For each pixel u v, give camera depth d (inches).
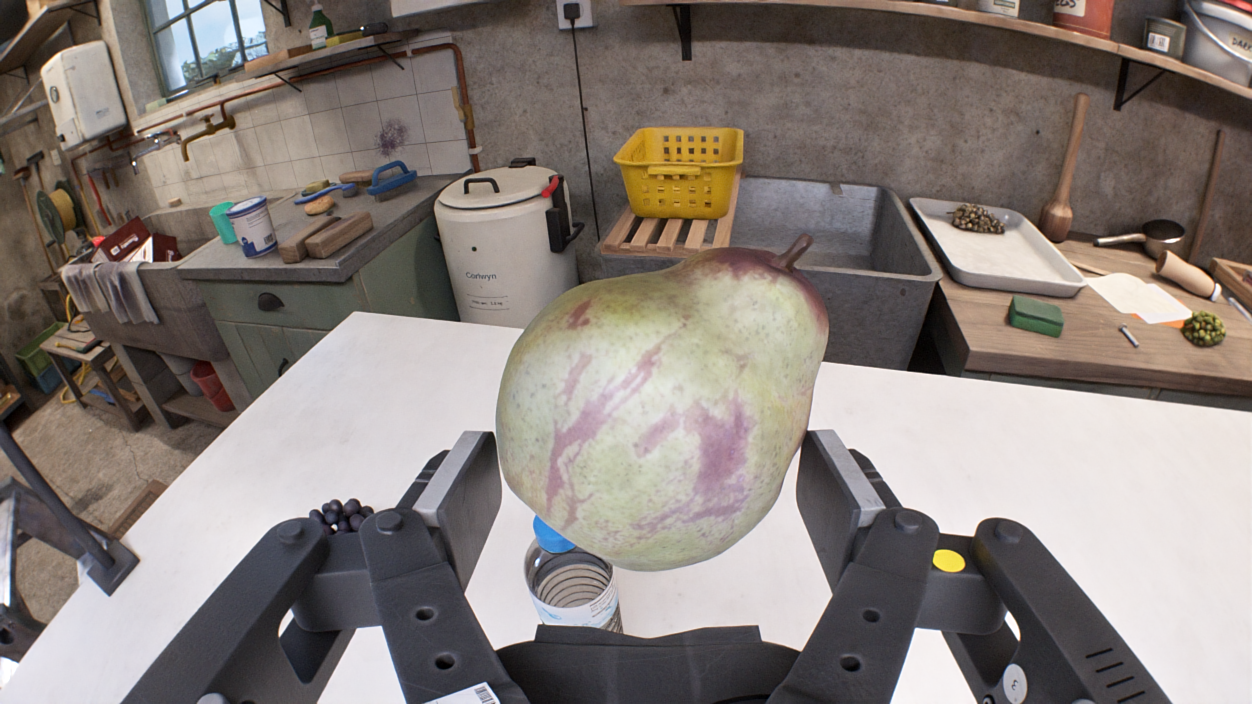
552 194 45.53
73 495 61.68
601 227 59.29
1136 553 14.60
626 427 3.81
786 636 15.14
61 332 75.49
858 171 48.52
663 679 2.32
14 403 76.25
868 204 47.96
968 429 21.59
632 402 3.82
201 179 68.89
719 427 3.94
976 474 19.43
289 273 41.44
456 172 59.00
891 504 3.86
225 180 67.82
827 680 1.99
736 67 45.91
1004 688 2.42
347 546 3.48
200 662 2.07
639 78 48.73
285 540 3.15
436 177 58.44
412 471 22.18
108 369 94.58
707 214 37.81
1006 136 41.88
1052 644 2.10
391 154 59.41
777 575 17.05
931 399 23.51
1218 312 30.10
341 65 52.60
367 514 18.39
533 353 4.12
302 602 3.18
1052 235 40.99
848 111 45.47
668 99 49.32
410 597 2.54
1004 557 2.81
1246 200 34.13
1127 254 39.41
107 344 68.39
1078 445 19.70
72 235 89.82
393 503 20.69
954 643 3.13
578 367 3.94
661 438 3.82
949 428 21.80
